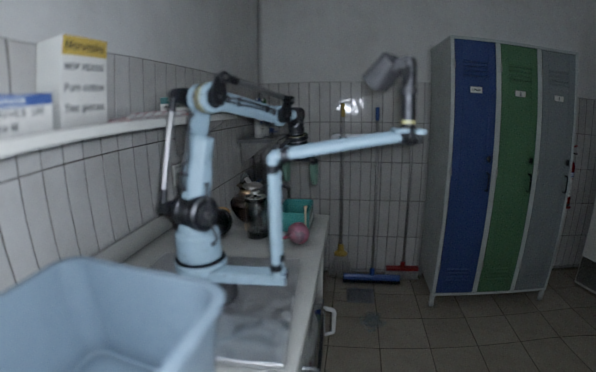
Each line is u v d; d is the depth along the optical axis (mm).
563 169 1680
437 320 1893
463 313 1929
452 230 1901
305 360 674
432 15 2056
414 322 1900
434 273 2001
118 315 477
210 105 639
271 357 518
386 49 2177
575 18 1823
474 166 1790
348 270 2525
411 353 1619
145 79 1001
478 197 1826
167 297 446
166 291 445
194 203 629
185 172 638
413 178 2358
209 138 652
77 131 461
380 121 2304
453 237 1909
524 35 1948
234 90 1878
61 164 659
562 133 1631
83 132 476
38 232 577
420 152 2305
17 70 484
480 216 1850
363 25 2162
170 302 446
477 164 1784
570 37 1865
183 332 449
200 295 431
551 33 1893
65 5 581
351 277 2424
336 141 615
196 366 341
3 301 331
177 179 1241
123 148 915
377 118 2248
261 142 1932
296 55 2292
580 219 2169
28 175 549
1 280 460
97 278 476
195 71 1367
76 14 628
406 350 1649
